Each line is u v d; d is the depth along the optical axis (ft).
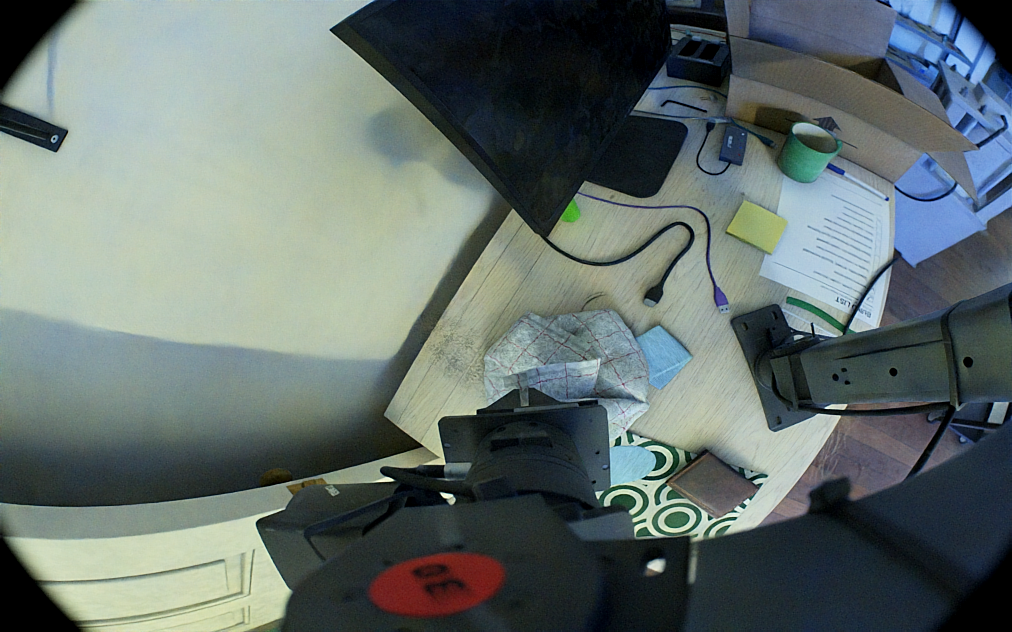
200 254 0.767
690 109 1.434
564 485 0.331
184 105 0.429
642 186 1.420
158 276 0.655
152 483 0.713
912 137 0.471
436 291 1.998
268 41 0.474
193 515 0.475
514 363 1.381
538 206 1.044
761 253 1.184
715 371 1.176
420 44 0.381
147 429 0.712
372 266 1.483
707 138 1.369
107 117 0.229
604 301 1.424
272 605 0.943
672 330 1.284
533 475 0.348
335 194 1.109
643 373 1.189
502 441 0.466
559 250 1.536
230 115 0.582
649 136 1.458
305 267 1.178
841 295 0.989
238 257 0.903
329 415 1.715
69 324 0.369
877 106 0.470
